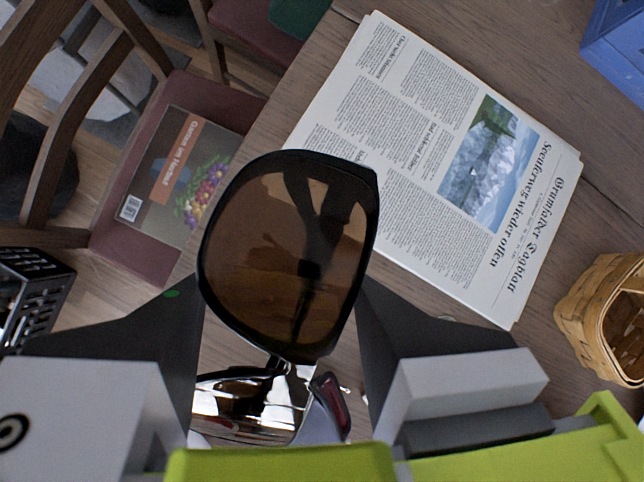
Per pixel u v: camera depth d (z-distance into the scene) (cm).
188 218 53.4
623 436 7.3
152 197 52.5
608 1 37.1
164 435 7.4
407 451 7.2
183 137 53.2
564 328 37.6
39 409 5.8
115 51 45.8
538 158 37.0
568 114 39.1
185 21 102.5
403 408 7.6
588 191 39.5
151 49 51.2
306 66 34.5
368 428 35.5
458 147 35.5
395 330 9.3
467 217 35.7
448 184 35.4
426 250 35.0
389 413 8.6
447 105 35.4
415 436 7.2
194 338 10.7
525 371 7.8
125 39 46.1
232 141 54.2
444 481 6.5
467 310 37.0
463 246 35.6
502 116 36.3
